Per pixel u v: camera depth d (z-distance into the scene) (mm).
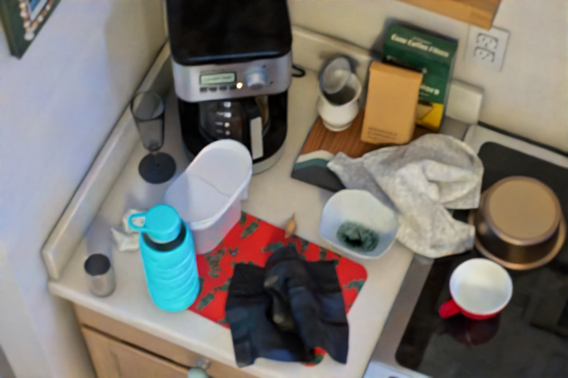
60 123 1957
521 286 2128
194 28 1967
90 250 2170
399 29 2158
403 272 2154
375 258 2088
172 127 2312
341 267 2156
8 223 1894
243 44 1951
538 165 2262
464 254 2161
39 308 2146
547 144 2306
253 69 1976
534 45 2094
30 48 1755
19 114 1798
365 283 2142
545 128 2269
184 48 1946
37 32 1717
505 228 2117
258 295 2116
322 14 2265
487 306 2095
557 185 2239
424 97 2224
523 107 2245
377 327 2097
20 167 1867
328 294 2119
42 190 1981
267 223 2202
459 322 2090
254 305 2070
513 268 2139
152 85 2253
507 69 2176
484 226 2138
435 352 2060
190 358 2202
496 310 2031
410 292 2121
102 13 1963
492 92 2247
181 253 1945
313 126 2300
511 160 2267
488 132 2301
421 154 2205
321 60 2348
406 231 2169
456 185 2206
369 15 2212
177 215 1914
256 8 1990
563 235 2182
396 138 2244
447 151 2220
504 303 2039
